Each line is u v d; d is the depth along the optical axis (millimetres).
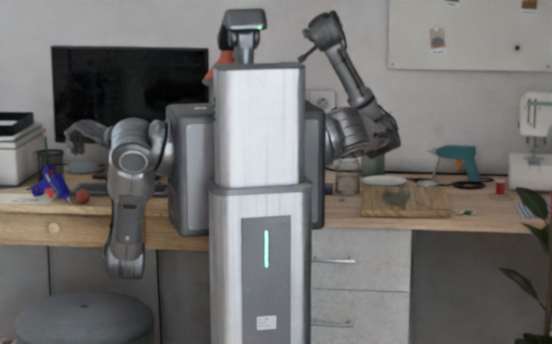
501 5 3903
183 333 4354
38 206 3669
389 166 4099
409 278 3571
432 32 3953
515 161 3815
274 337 3073
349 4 3972
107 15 4082
